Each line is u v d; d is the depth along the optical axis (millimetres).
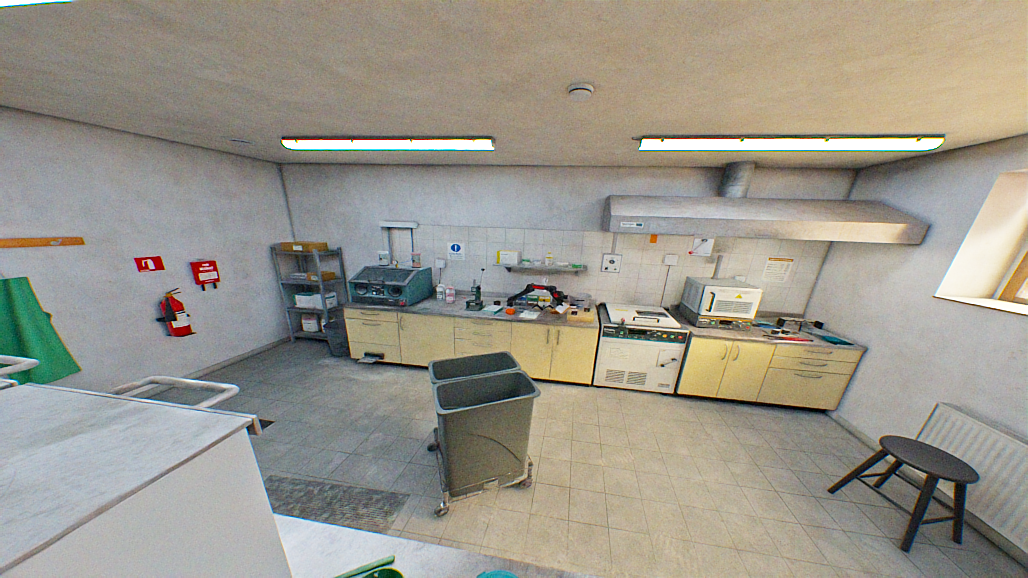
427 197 3126
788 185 2606
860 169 2478
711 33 850
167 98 1495
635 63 1020
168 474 152
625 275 3057
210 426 180
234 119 1792
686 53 951
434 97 1364
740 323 2492
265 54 1049
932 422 1728
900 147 1656
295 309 3401
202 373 2770
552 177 2878
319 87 1302
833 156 2138
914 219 1998
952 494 1611
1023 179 1634
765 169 2595
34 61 1161
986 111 1299
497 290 3325
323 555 729
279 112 1640
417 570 705
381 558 727
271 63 1110
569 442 2091
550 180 2890
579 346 2625
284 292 3368
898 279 2093
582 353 2642
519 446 1582
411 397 2552
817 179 2560
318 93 1366
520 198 2985
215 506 175
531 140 2011
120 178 2156
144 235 2307
